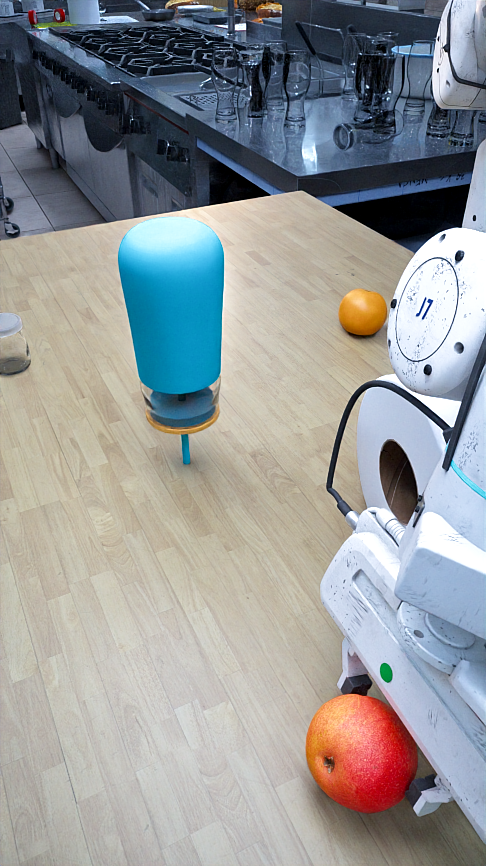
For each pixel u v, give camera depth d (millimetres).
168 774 475
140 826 447
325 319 1024
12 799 462
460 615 326
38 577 620
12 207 4084
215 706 516
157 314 588
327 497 704
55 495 710
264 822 449
